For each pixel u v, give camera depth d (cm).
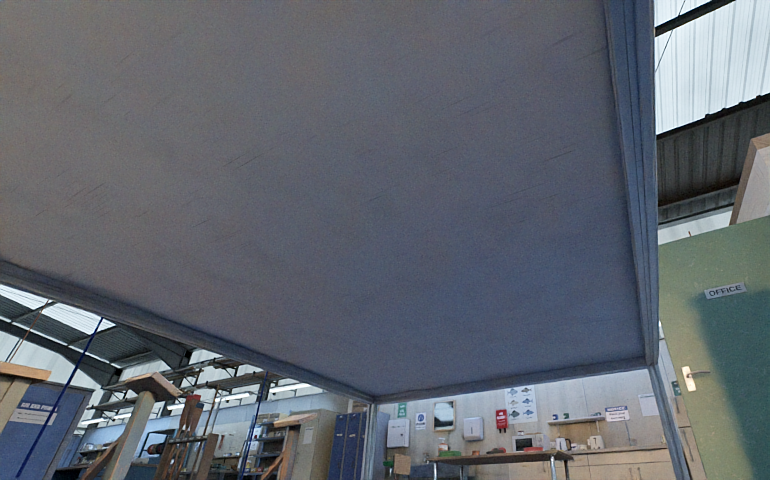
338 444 652.2
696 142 524.8
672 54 446.7
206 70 35.6
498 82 36.9
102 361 1240.7
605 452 451.9
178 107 39.0
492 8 31.3
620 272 68.0
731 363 217.4
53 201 51.1
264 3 30.9
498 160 45.5
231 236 58.0
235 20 32.0
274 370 107.6
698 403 216.8
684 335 236.0
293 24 32.2
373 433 140.8
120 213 53.2
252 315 82.6
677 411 428.1
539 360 110.1
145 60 34.9
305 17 31.8
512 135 42.4
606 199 51.5
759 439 197.0
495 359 108.9
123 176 47.2
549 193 50.4
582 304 79.0
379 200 51.4
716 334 227.5
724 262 243.0
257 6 31.1
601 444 477.1
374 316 83.4
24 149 43.7
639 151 41.5
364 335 92.8
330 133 41.9
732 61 445.5
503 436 574.7
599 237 58.9
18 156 44.6
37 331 1137.6
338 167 46.2
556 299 77.0
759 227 241.8
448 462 382.6
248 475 765.1
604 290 73.8
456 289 73.1
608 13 29.4
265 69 35.6
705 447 206.4
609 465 443.9
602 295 75.6
